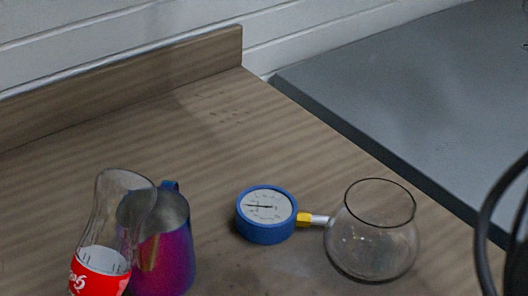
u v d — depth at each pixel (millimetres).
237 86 863
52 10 680
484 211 285
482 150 824
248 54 935
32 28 675
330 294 562
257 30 919
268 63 977
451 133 855
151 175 695
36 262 578
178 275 529
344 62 1015
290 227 610
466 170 786
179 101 825
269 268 586
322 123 794
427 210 662
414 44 1084
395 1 1117
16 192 661
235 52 890
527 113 909
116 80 775
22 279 560
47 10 676
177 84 849
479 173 781
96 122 778
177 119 790
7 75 686
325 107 901
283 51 984
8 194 658
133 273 522
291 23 960
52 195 660
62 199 655
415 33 1123
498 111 909
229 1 851
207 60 862
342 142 761
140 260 502
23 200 651
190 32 839
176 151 734
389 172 715
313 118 802
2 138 707
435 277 582
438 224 644
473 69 1017
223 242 613
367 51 1052
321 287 569
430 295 563
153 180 688
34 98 708
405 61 1028
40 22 678
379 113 890
